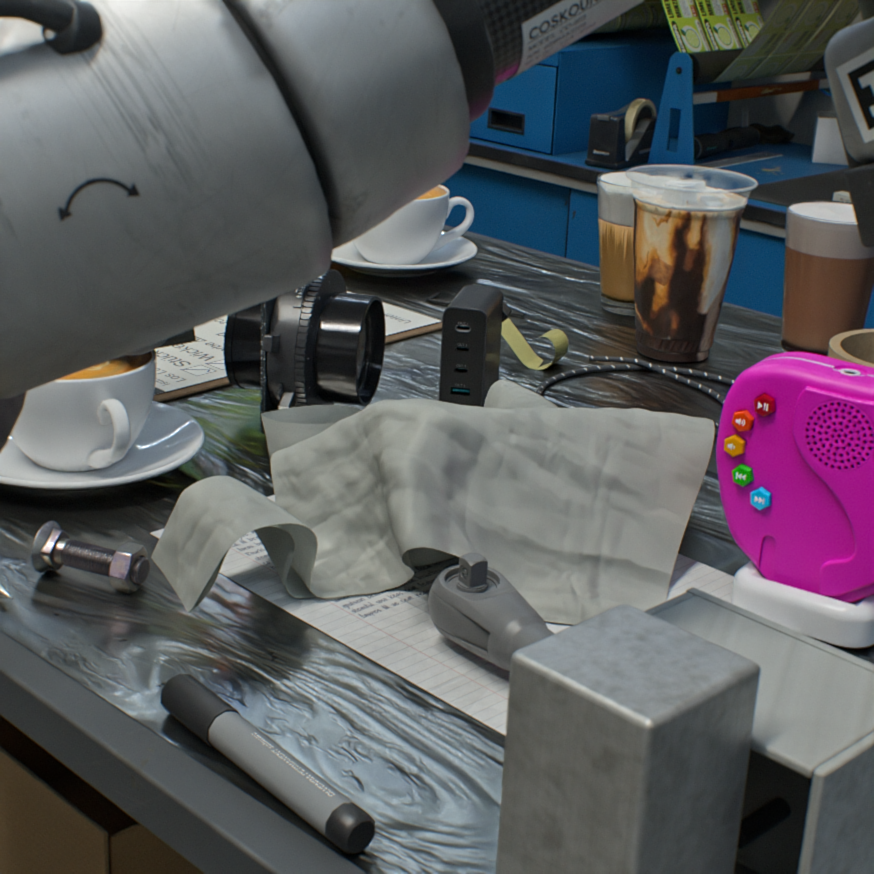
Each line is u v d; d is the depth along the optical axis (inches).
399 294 52.54
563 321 50.41
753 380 30.08
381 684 28.15
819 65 124.83
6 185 11.02
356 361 38.59
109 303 11.73
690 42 118.48
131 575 30.83
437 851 23.56
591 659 13.39
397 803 24.69
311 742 26.24
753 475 30.62
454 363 39.81
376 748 26.16
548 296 53.15
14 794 50.21
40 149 11.06
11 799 50.46
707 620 15.92
